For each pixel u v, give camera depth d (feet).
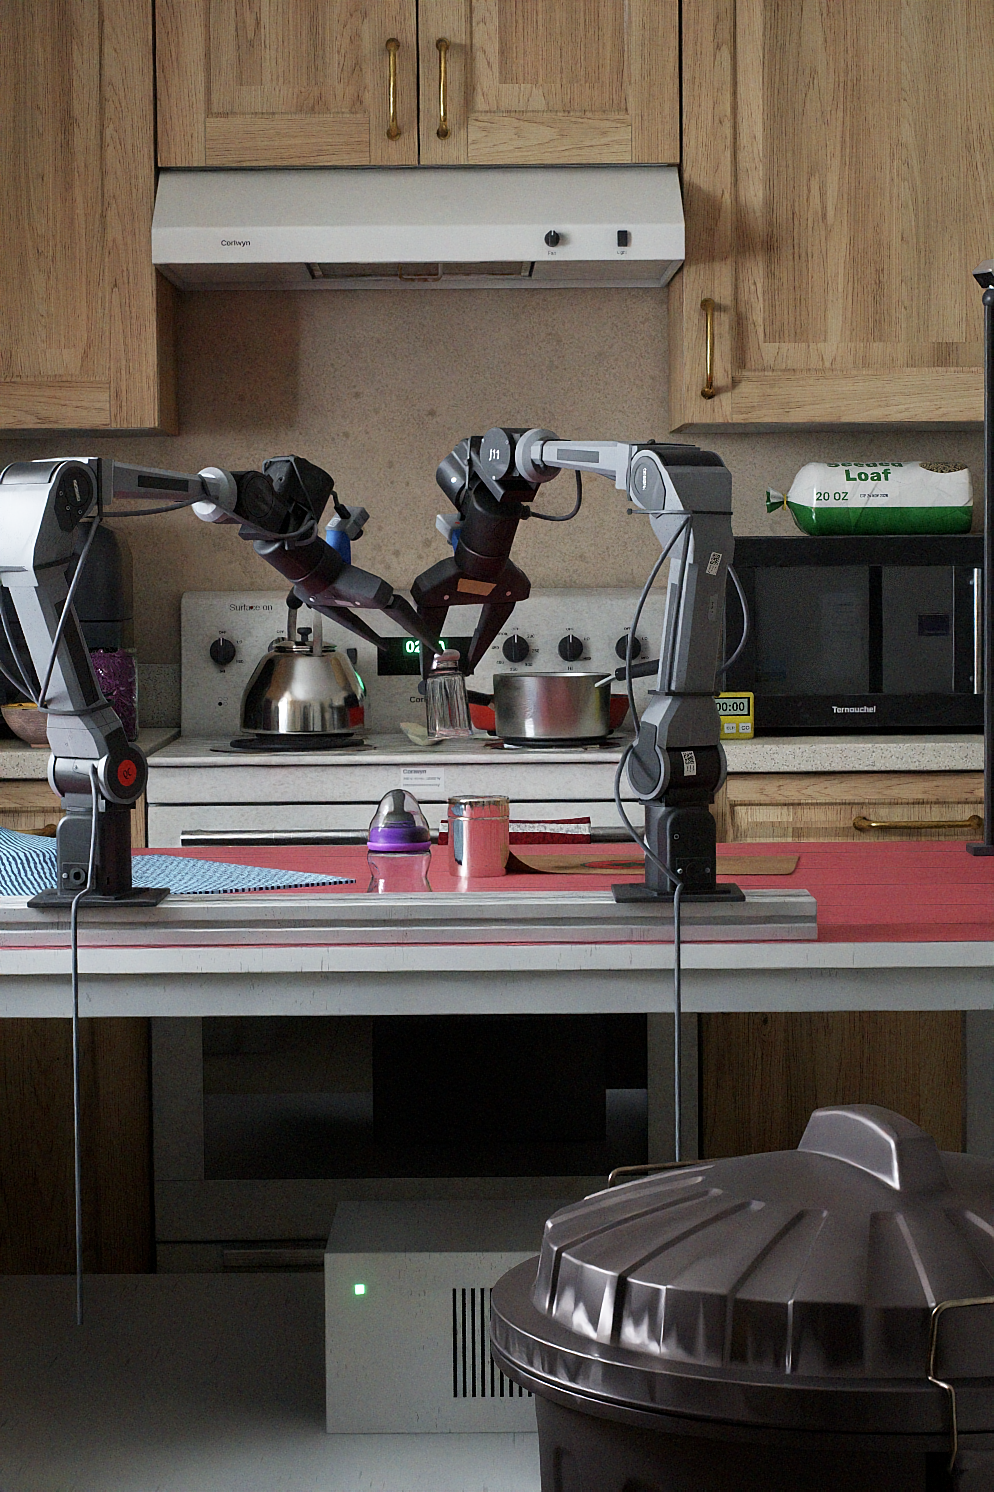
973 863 12.873
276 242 14.902
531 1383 6.897
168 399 15.885
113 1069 14.613
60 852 10.300
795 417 15.404
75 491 10.146
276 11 15.268
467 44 15.288
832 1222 6.837
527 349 16.452
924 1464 6.512
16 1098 14.619
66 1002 10.301
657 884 10.378
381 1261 11.223
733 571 10.592
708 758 10.398
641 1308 6.765
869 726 15.229
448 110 15.300
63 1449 11.095
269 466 11.090
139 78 15.273
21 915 10.292
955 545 15.073
